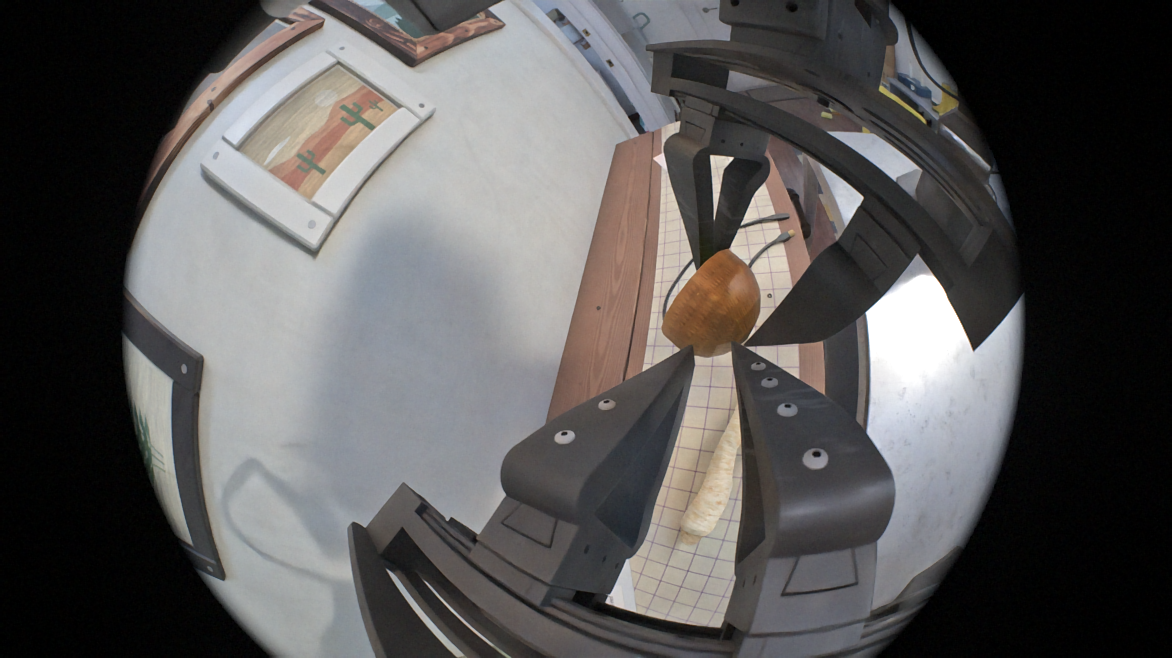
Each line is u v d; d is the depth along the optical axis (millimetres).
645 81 1150
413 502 51
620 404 60
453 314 308
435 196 281
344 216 192
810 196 379
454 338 308
